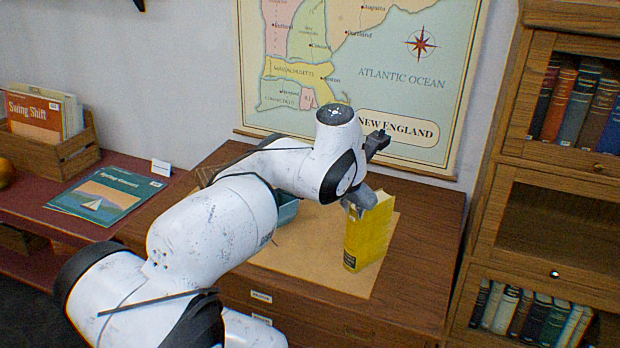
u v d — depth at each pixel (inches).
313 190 30.52
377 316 41.45
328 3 53.92
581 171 41.06
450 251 49.55
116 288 19.36
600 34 34.82
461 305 53.44
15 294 84.32
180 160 76.77
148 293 19.43
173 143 75.52
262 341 30.00
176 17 63.82
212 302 19.95
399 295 43.76
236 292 48.00
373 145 38.79
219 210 21.17
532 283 48.48
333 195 30.82
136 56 69.78
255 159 30.10
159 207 54.51
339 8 53.72
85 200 67.23
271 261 46.98
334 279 45.09
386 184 60.77
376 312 41.85
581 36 36.11
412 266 47.31
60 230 61.91
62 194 68.31
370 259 46.59
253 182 24.38
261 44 59.75
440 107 54.83
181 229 19.74
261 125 65.88
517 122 41.18
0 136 71.87
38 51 77.26
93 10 68.69
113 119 78.17
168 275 19.90
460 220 54.46
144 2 64.62
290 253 48.14
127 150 80.53
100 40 70.95
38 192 69.11
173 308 19.10
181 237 19.60
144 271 20.17
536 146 41.55
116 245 21.60
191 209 20.67
